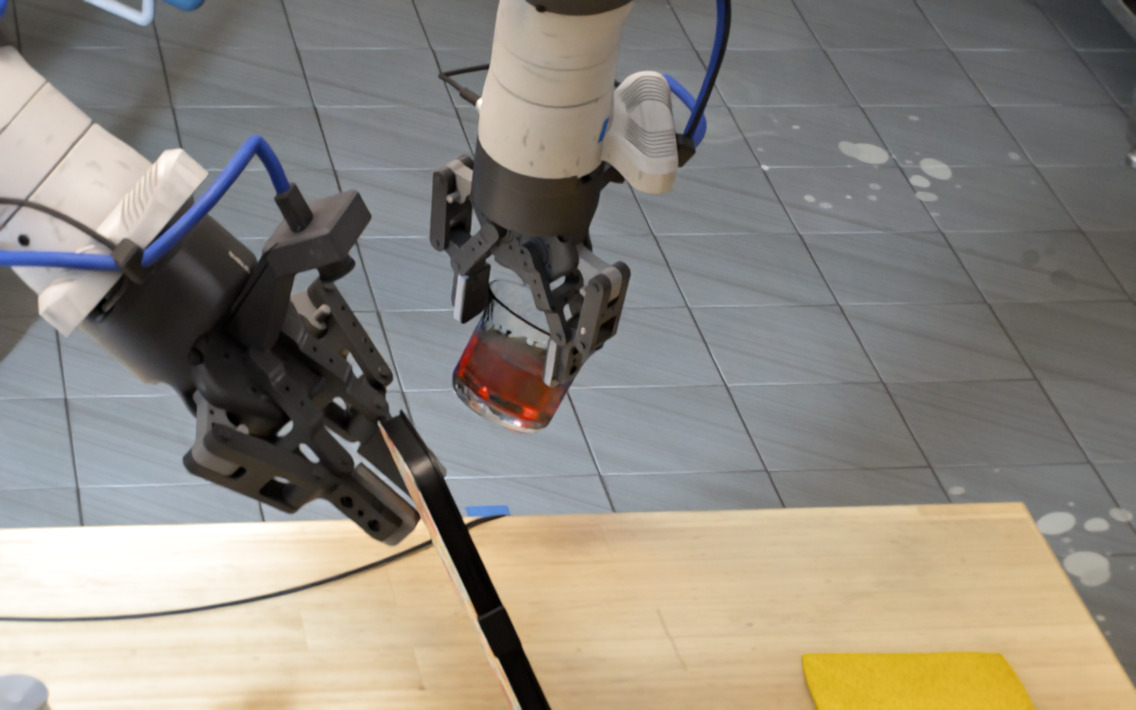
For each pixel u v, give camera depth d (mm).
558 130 1800
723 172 4537
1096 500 3833
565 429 3876
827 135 4674
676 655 1937
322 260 1358
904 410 3985
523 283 4199
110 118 4525
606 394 3959
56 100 1392
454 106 4660
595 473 3793
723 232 4373
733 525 2072
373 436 1446
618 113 1842
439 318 4093
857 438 3915
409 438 1390
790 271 4288
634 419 3911
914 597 2015
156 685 1866
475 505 3708
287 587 1966
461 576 1371
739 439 3890
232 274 1395
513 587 1987
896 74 4888
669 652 1939
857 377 4049
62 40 4743
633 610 1976
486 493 3733
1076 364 4127
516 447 3829
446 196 1919
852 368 4068
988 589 2030
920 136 4698
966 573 2044
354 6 4943
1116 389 4077
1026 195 4553
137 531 2007
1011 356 4131
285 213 1359
